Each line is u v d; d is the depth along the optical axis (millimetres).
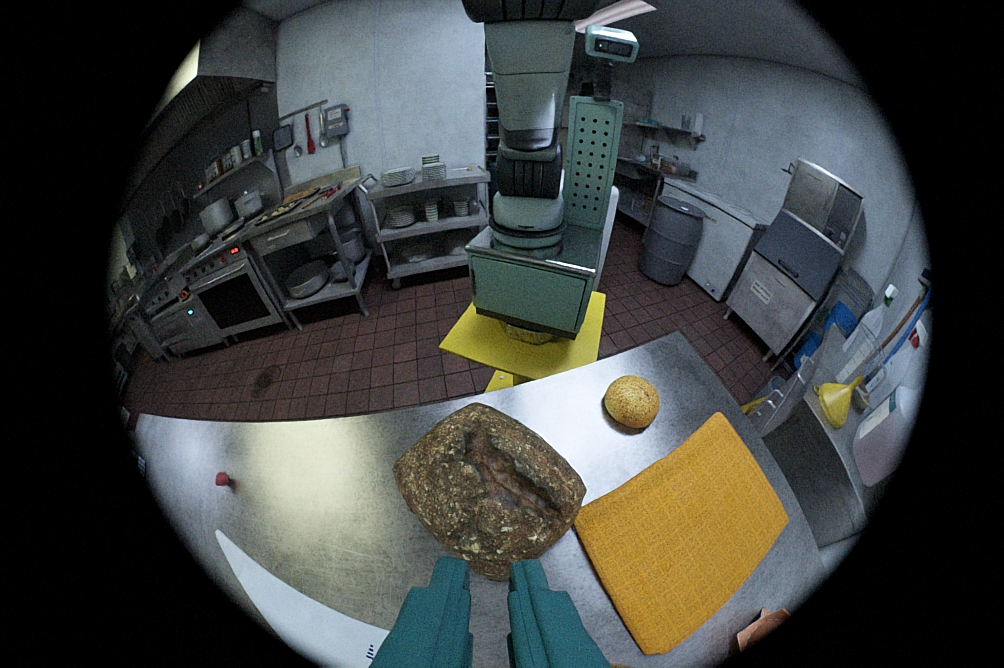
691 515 156
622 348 1482
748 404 995
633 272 2183
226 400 852
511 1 75
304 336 1430
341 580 95
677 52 1512
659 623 64
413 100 1350
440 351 1438
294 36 515
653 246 1932
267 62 501
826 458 149
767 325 1252
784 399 428
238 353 1184
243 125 763
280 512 128
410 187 1373
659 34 1246
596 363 342
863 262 580
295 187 1344
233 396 899
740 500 150
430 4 807
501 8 82
